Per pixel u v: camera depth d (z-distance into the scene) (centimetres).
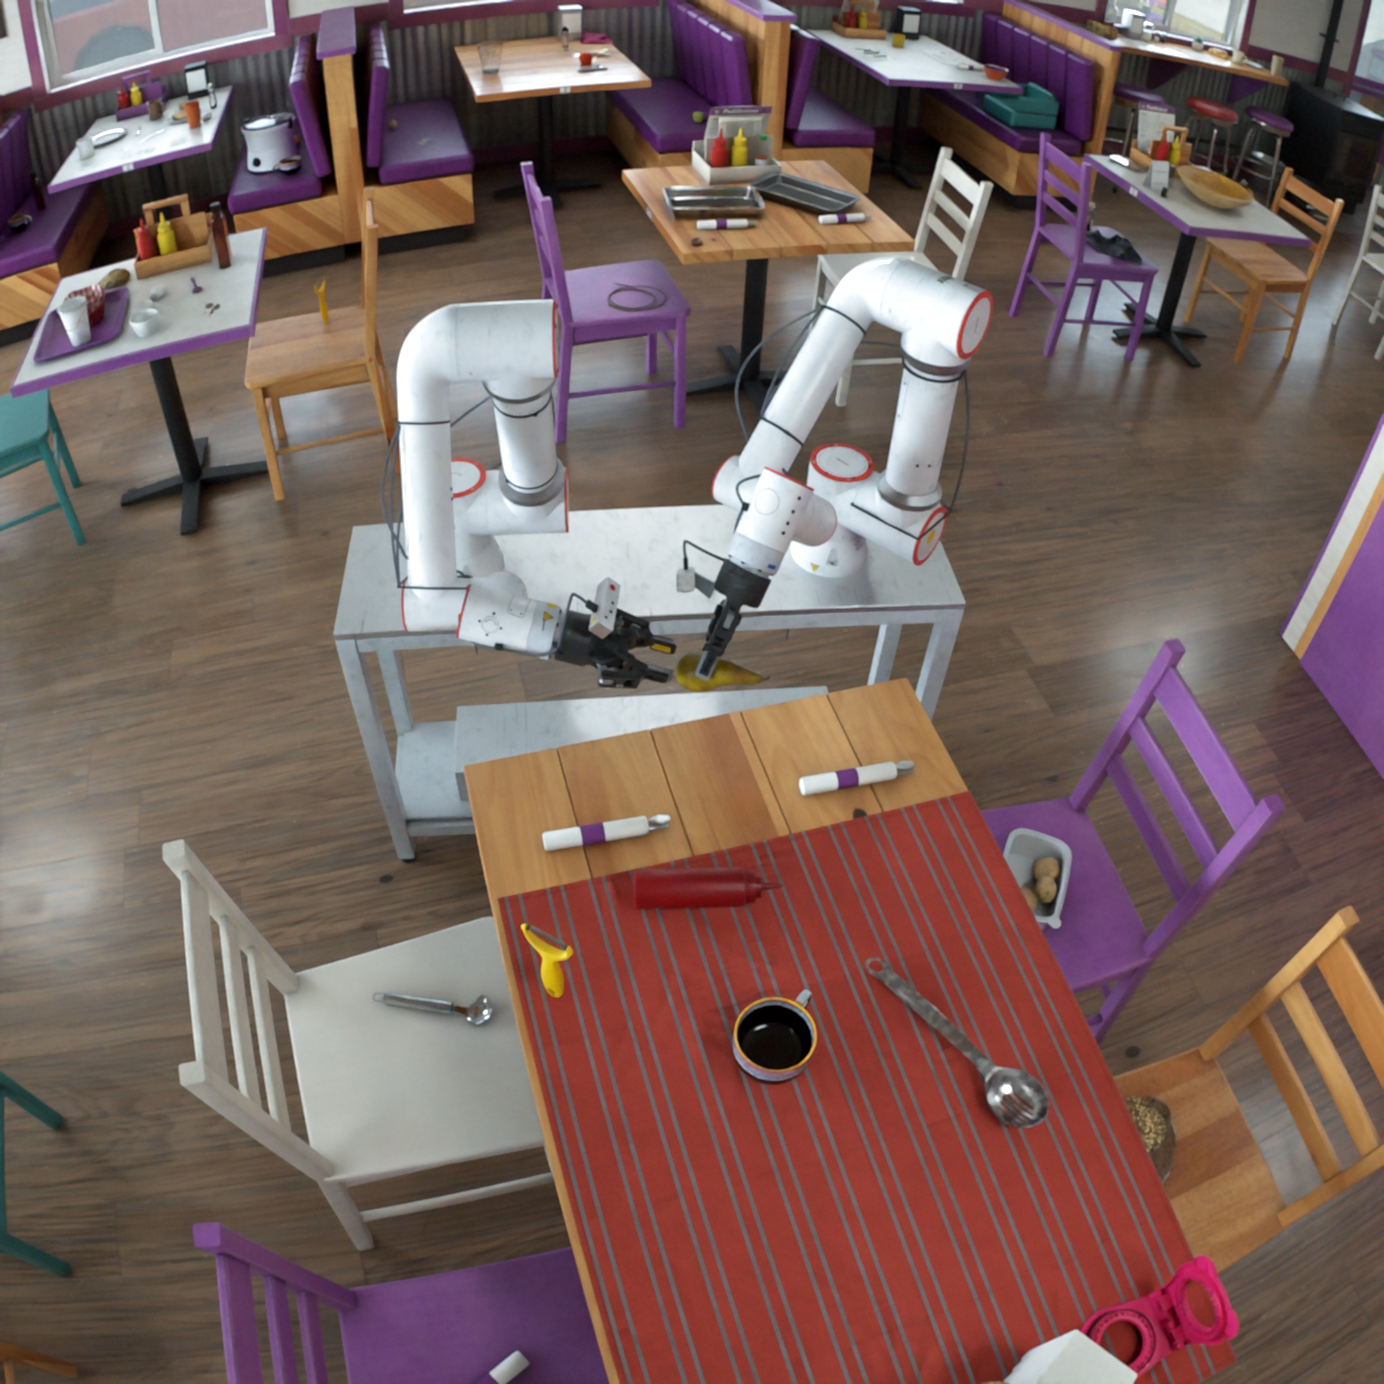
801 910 150.4
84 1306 165.6
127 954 220.8
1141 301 390.4
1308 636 288.7
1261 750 269.6
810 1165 125.4
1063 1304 111.7
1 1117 169.4
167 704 271.2
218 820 246.9
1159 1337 106.6
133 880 234.0
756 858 156.1
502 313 142.7
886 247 304.1
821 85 551.8
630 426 358.1
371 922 230.7
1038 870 185.7
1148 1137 149.2
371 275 284.6
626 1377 106.9
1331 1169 132.8
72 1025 207.4
